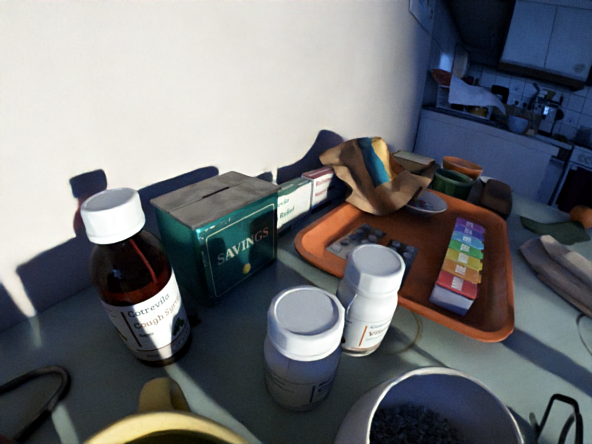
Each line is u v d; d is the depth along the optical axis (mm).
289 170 450
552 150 738
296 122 417
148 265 134
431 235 358
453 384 121
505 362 178
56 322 180
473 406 115
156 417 71
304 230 314
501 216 410
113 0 151
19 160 143
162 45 205
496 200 410
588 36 1246
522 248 326
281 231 335
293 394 136
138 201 132
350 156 429
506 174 890
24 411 110
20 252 161
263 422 143
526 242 365
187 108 259
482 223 405
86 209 112
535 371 166
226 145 324
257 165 383
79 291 219
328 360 131
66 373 140
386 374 179
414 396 138
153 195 265
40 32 121
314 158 498
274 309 129
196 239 188
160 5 184
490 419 102
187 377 165
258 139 365
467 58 1327
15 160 141
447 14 977
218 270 217
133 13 169
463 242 298
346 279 172
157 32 195
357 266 163
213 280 215
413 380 132
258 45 296
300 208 356
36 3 110
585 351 175
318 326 122
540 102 1627
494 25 1039
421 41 777
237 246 228
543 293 254
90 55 159
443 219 406
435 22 852
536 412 135
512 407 142
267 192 237
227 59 271
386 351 198
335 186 425
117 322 137
